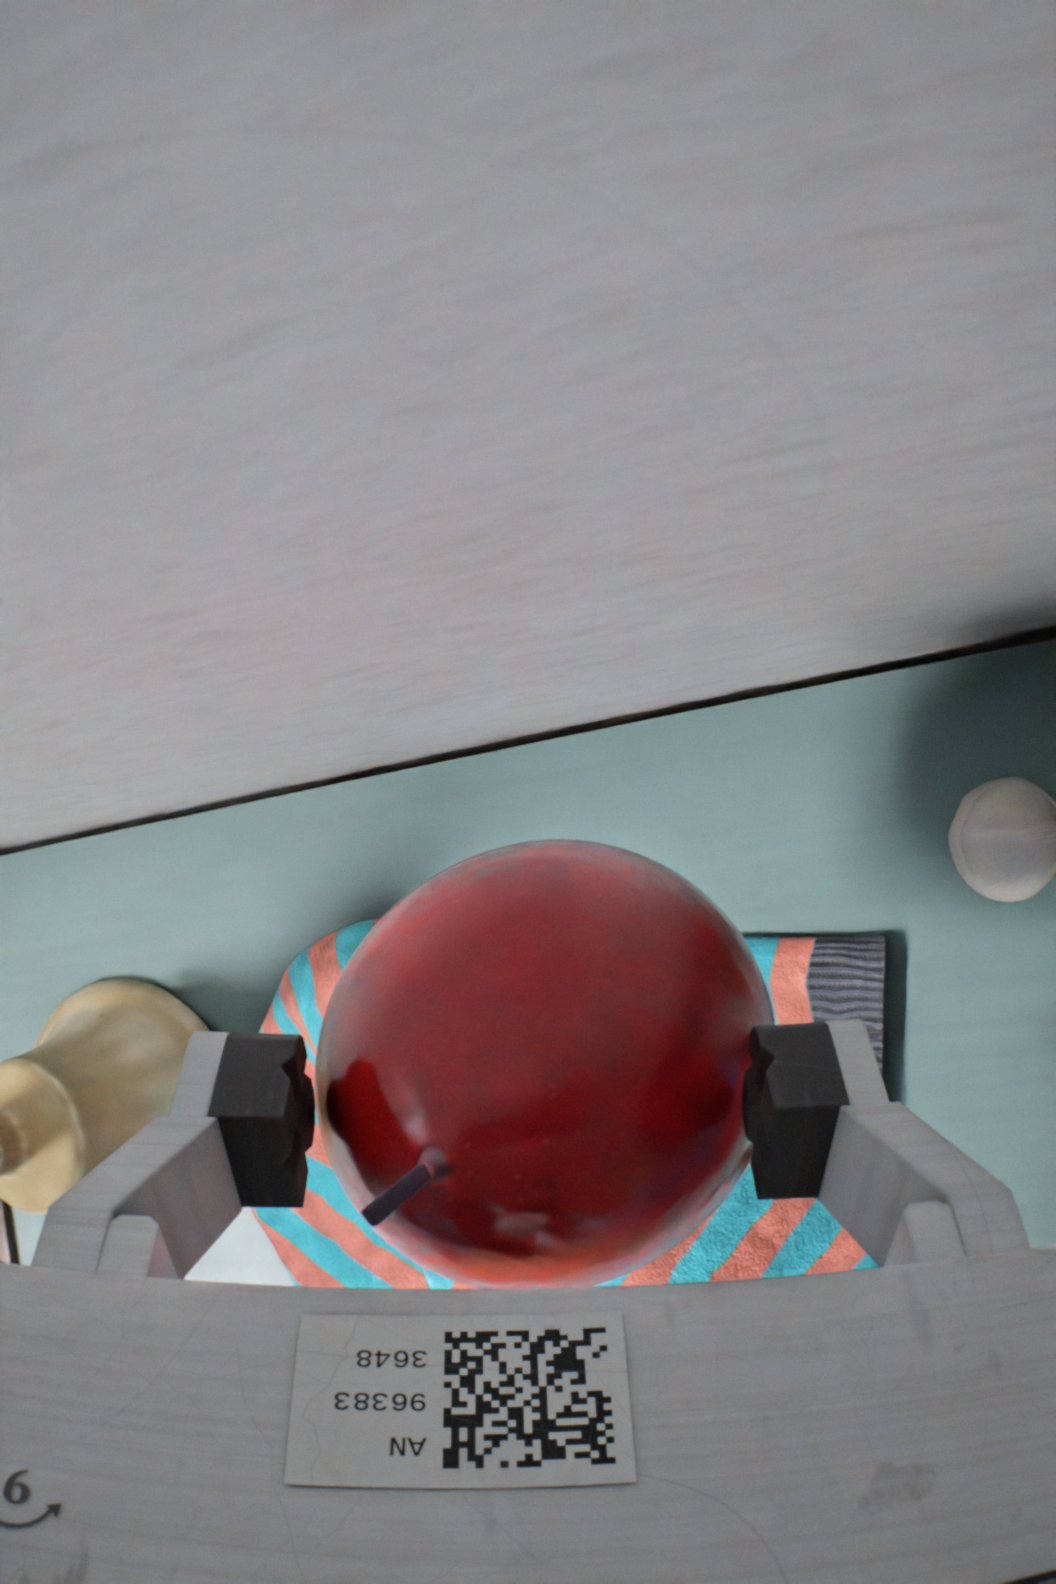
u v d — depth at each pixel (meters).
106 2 0.057
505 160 0.082
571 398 0.126
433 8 0.064
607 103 0.076
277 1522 0.088
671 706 0.321
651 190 0.088
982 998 0.279
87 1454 0.092
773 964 0.290
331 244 0.090
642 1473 0.092
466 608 0.202
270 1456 0.093
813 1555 0.084
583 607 0.212
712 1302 0.108
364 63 0.068
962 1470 0.089
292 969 0.321
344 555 0.166
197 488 0.134
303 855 0.341
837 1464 0.091
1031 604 0.256
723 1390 0.099
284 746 0.295
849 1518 0.086
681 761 0.308
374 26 0.065
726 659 0.272
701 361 0.121
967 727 0.284
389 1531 0.087
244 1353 0.103
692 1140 0.155
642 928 0.165
